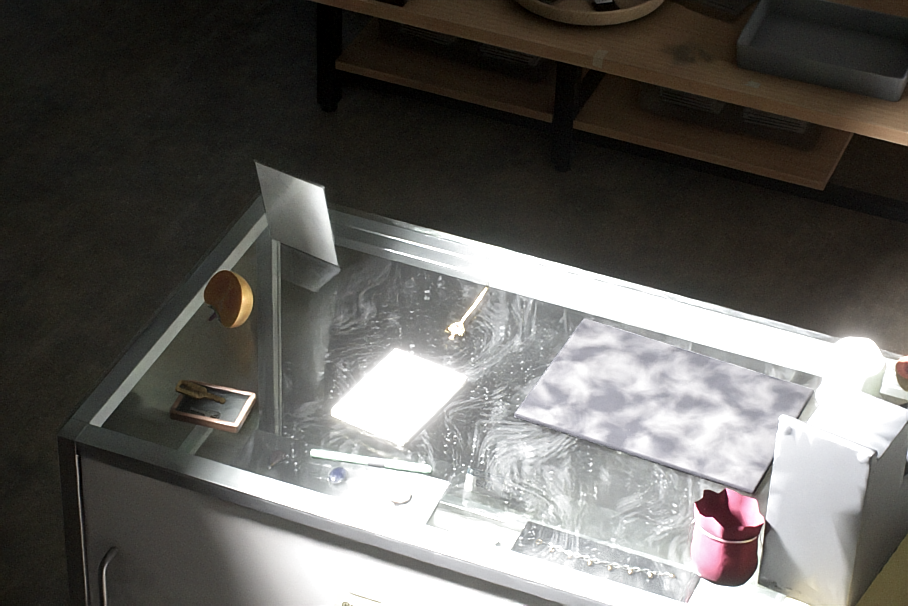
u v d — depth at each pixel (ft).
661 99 16.822
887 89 14.576
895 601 9.204
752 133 16.536
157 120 17.202
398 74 16.958
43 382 14.969
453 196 16.611
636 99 16.812
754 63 14.789
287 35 18.119
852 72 14.588
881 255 16.251
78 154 16.851
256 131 17.136
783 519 9.022
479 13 15.242
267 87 17.572
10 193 16.473
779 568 9.153
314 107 17.393
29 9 18.282
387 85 17.034
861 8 15.113
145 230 16.201
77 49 17.879
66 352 15.198
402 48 17.218
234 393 9.969
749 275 16.035
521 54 17.035
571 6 15.171
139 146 16.949
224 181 16.660
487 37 15.107
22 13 18.236
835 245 16.321
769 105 14.618
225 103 17.395
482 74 16.992
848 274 16.078
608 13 15.035
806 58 14.647
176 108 17.326
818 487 8.859
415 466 9.656
